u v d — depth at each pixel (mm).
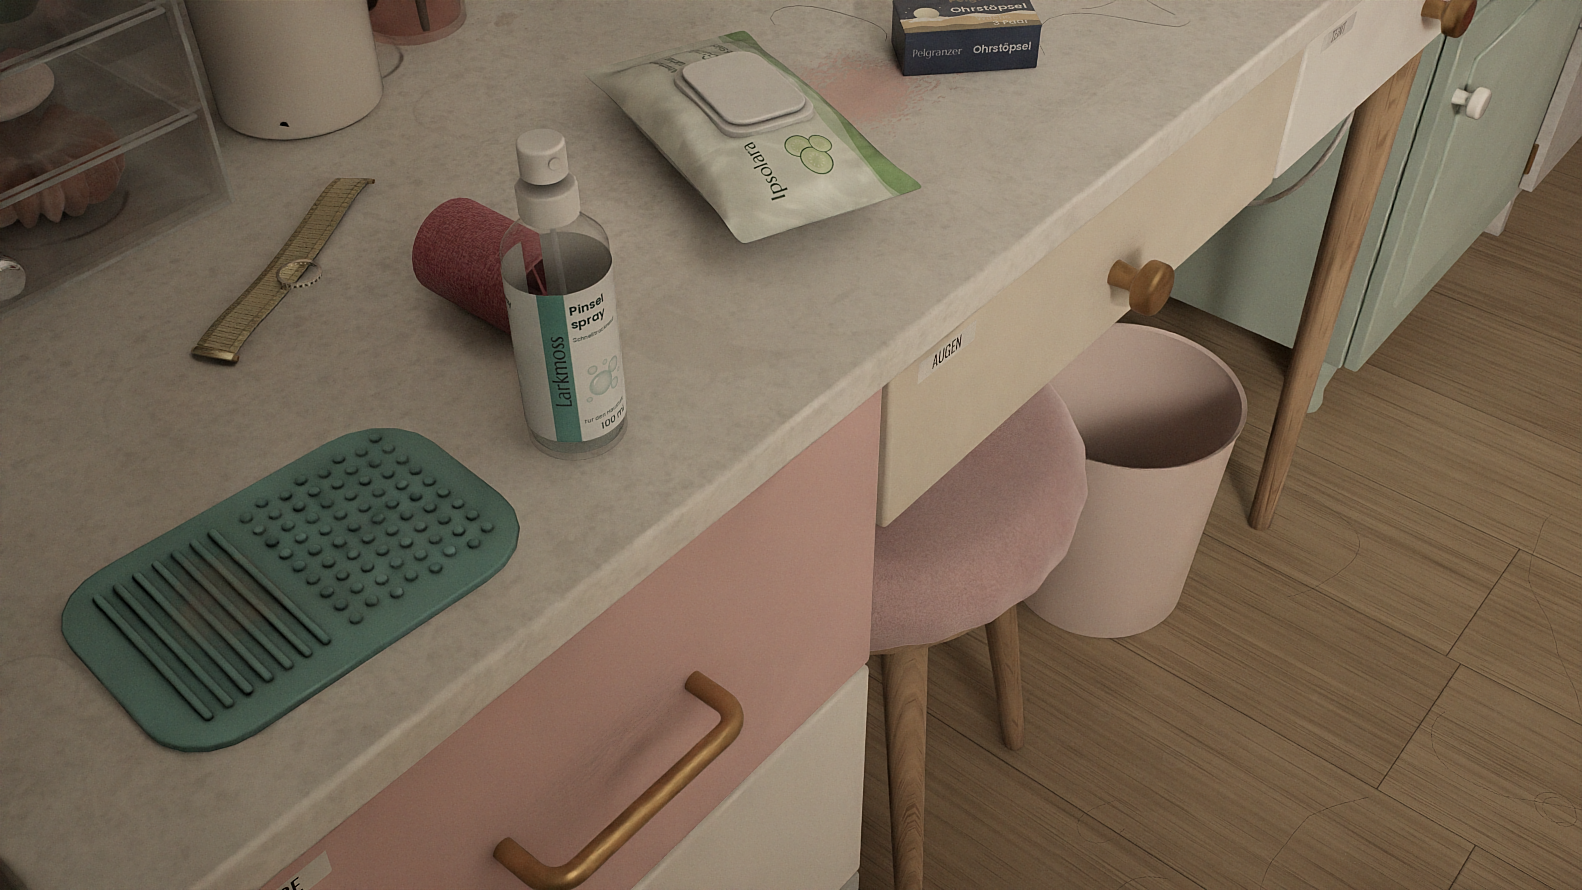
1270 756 1413
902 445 719
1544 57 1693
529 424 591
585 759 617
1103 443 1582
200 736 493
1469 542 1616
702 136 709
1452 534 1625
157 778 486
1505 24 1508
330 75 760
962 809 1372
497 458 597
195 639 521
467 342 652
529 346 558
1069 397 1538
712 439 604
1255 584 1573
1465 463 1707
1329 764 1406
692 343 650
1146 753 1416
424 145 772
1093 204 748
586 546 561
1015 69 826
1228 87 819
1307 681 1478
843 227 714
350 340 653
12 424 614
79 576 551
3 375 637
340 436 607
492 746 560
